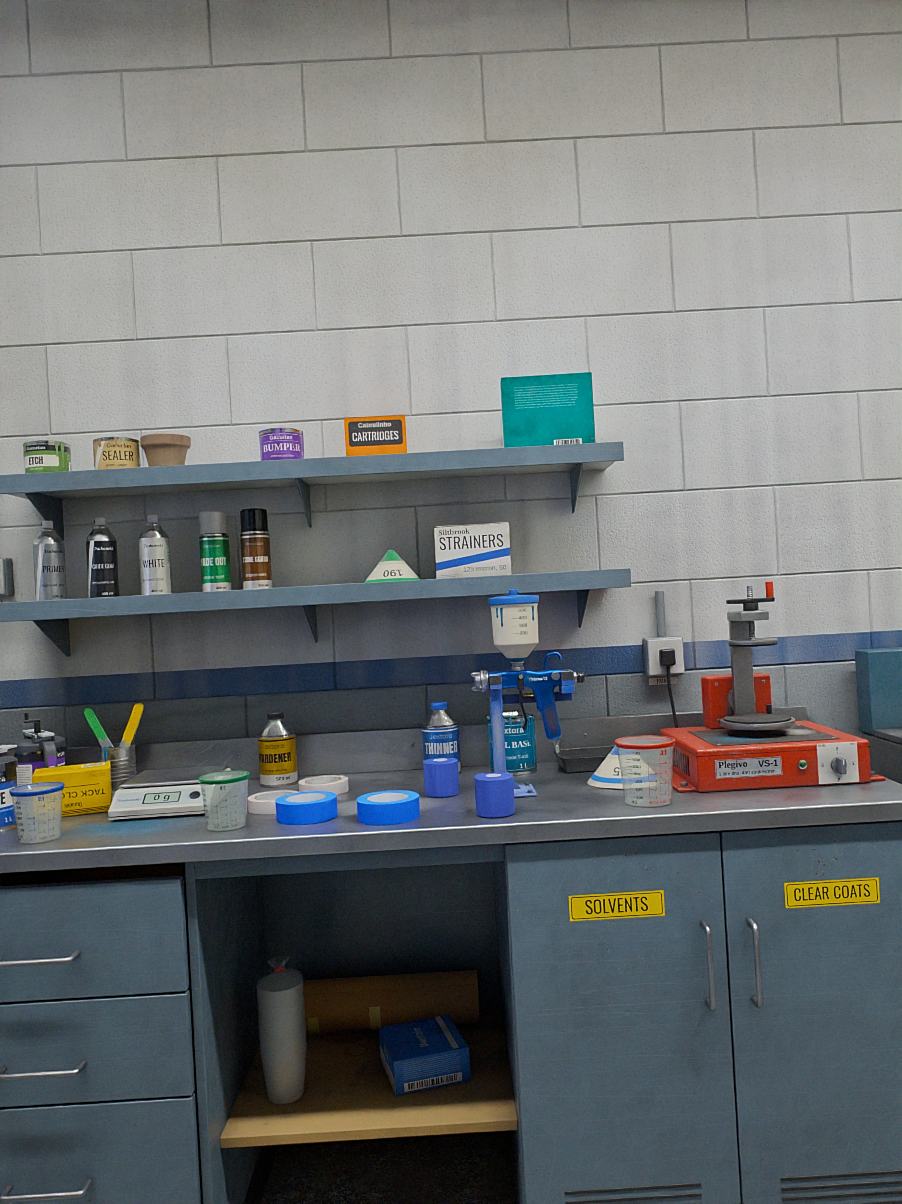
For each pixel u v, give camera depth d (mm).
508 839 1595
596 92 2209
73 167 2193
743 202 2211
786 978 1611
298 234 2198
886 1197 1610
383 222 2201
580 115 2208
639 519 2203
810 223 2213
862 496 2210
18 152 2192
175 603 1967
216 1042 1700
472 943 2175
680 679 2202
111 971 1597
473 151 2204
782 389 2210
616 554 2202
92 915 1597
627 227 2208
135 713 2081
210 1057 1656
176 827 1709
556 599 2200
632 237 2208
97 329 2191
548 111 2207
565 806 1703
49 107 2193
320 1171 2082
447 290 2202
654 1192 1605
